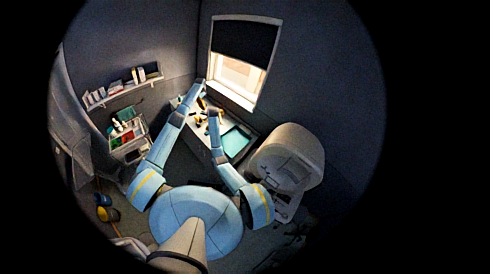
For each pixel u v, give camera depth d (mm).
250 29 679
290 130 493
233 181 416
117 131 841
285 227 566
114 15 301
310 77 486
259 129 1027
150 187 219
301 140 417
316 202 527
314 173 288
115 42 492
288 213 447
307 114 589
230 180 430
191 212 169
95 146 694
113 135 746
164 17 698
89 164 323
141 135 902
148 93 1105
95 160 696
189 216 158
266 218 172
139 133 907
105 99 552
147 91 1081
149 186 219
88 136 518
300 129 489
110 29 366
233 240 107
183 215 157
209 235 117
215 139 654
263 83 815
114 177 768
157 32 764
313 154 342
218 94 1312
